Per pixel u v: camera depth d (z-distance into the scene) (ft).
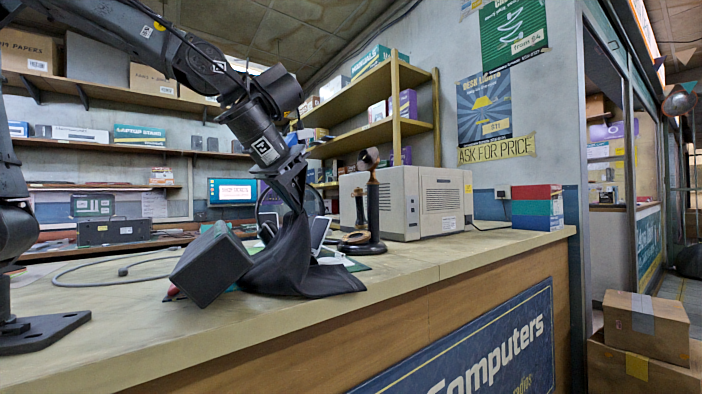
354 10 6.679
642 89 8.403
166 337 0.879
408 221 2.570
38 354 0.795
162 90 7.772
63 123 7.304
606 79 8.407
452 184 3.028
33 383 0.680
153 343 0.843
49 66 6.427
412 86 5.846
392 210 2.687
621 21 5.648
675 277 9.936
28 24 6.863
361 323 1.455
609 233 7.182
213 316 1.032
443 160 5.337
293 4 6.429
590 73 7.955
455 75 5.081
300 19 6.972
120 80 7.482
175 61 1.092
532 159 4.020
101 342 0.856
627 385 2.883
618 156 7.068
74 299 1.254
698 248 9.650
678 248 10.797
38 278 1.621
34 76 6.291
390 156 6.127
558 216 3.227
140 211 8.267
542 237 2.835
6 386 0.657
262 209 10.558
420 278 1.613
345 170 7.630
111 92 7.316
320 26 7.277
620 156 7.037
